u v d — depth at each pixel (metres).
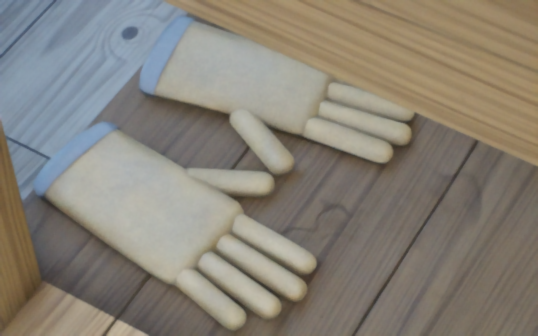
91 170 1.124
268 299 1.060
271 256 1.093
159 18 1.563
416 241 1.119
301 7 0.593
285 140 1.178
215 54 1.207
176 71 1.194
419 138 1.184
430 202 1.143
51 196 1.114
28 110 1.474
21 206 0.994
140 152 1.140
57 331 1.057
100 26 1.552
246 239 1.099
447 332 1.068
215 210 1.105
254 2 0.607
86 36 1.542
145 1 1.578
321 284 1.091
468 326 1.072
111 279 1.087
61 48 1.530
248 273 1.084
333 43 0.600
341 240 1.117
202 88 1.185
